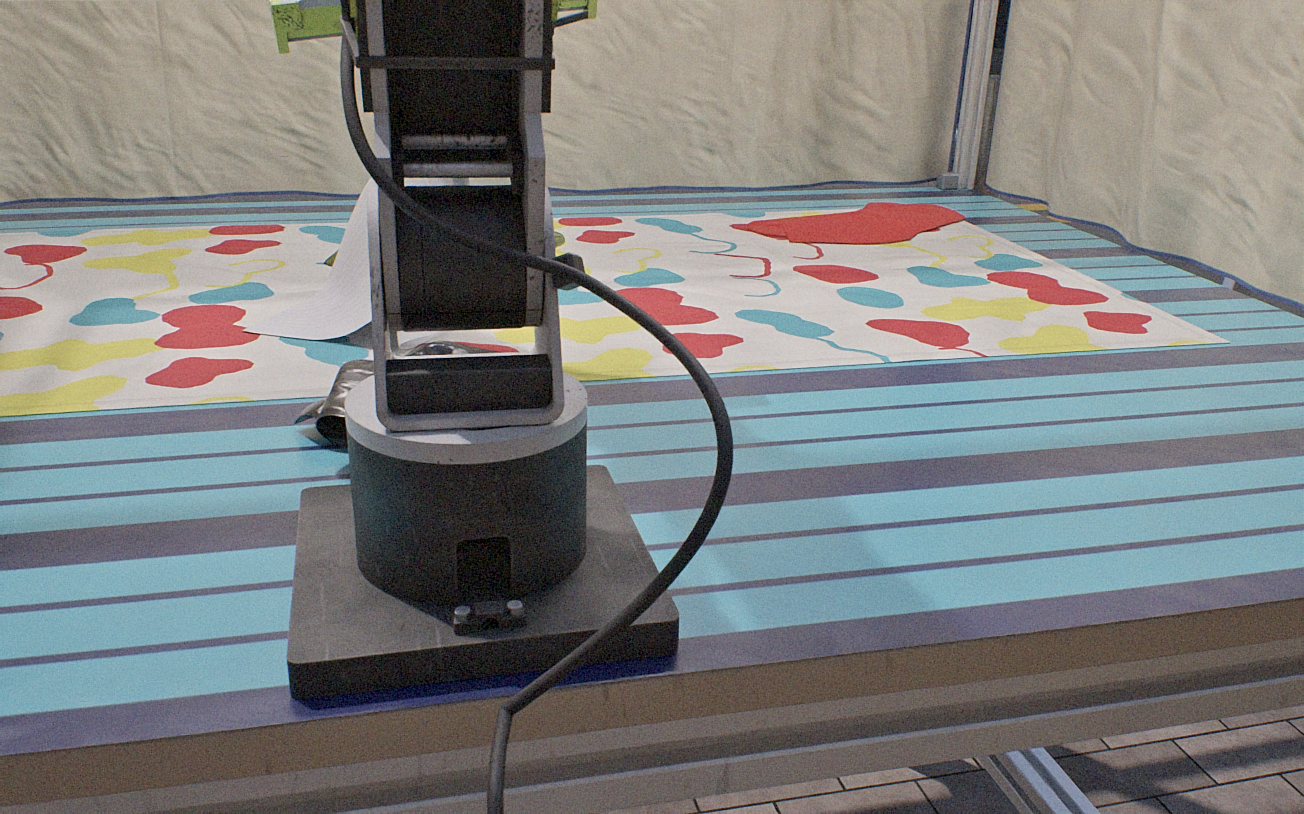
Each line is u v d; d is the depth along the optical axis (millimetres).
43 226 1048
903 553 506
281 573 477
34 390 662
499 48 417
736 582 478
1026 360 758
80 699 394
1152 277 970
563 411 433
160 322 786
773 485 568
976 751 480
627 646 421
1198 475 592
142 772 380
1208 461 610
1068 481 581
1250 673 514
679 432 628
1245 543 523
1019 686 472
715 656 428
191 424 623
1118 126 1110
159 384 676
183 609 450
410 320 428
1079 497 564
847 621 453
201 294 851
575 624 418
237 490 549
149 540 501
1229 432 649
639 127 1251
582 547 460
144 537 503
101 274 897
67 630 434
